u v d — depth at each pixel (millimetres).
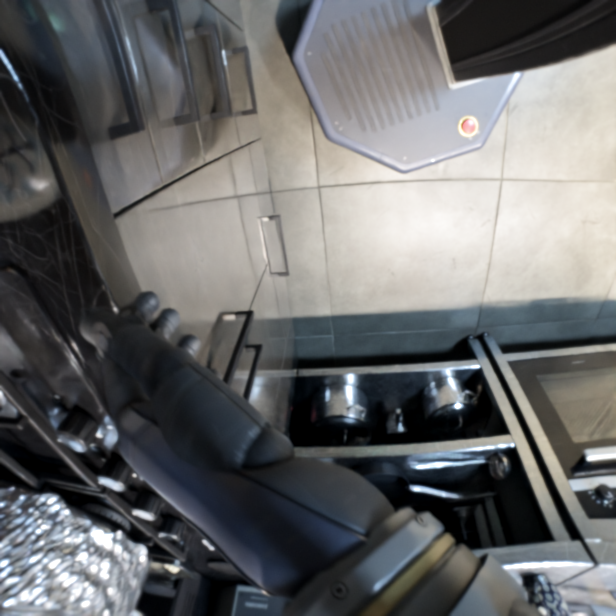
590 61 715
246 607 673
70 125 169
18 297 211
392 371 1178
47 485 363
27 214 179
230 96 580
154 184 331
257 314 729
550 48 293
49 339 234
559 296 1151
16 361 256
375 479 975
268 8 714
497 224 1018
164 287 351
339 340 1351
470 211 1004
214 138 503
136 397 122
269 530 76
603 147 827
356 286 1200
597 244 1010
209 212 484
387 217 1043
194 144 429
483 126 647
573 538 642
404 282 1176
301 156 952
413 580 63
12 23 136
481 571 64
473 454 884
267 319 818
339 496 83
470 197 978
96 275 204
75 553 333
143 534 520
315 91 641
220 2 509
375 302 1234
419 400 1257
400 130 675
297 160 960
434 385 1173
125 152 276
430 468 881
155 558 565
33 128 148
